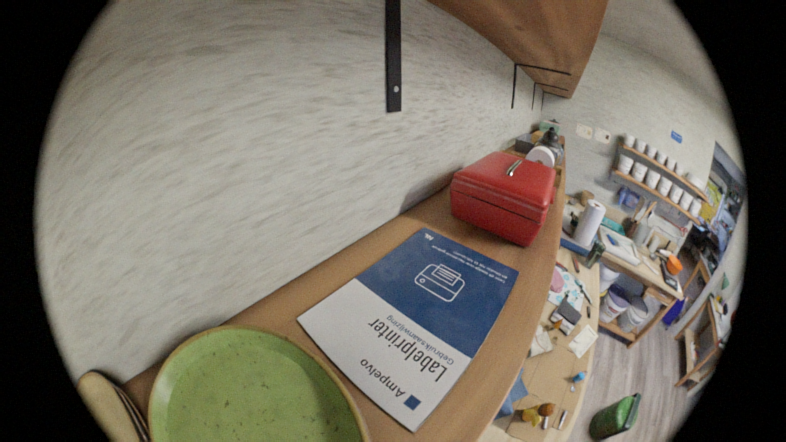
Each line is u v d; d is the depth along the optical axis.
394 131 0.277
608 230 1.166
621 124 0.946
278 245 0.210
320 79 0.174
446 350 0.162
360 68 0.199
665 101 0.496
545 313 0.669
